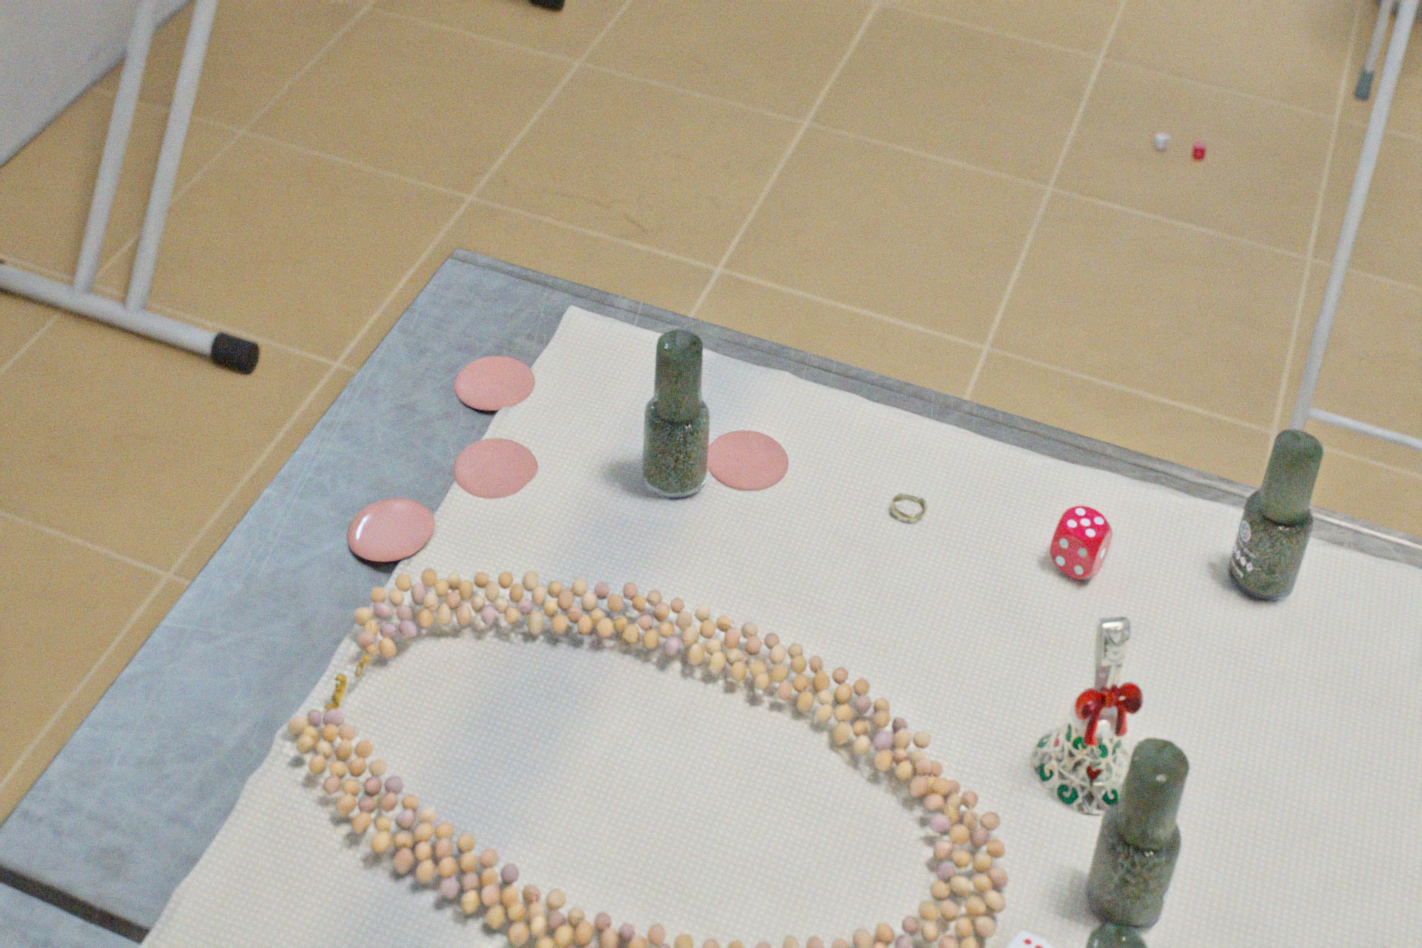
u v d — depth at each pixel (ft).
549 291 2.368
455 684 1.880
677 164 7.737
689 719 1.865
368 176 7.581
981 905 1.683
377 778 1.755
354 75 8.135
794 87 8.213
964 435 2.195
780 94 8.165
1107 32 8.692
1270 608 2.013
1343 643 1.977
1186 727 1.880
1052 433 2.213
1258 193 7.773
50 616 5.783
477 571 1.998
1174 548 2.067
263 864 1.715
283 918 1.672
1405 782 1.840
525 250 7.261
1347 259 5.518
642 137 7.873
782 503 2.092
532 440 2.154
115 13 8.040
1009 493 2.126
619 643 1.926
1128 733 1.871
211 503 6.176
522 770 1.807
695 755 1.831
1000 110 8.152
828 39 8.528
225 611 1.947
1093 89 8.315
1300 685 1.932
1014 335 7.005
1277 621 1.998
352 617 1.949
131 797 1.769
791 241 7.377
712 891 1.712
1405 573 2.058
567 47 8.379
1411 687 1.934
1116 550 2.062
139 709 1.847
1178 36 8.695
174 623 1.932
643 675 1.903
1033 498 2.121
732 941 1.648
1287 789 1.827
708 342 2.307
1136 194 7.724
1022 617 1.983
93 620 5.779
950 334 6.995
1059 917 1.710
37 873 1.702
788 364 2.283
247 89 8.020
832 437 2.178
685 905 1.700
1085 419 6.673
